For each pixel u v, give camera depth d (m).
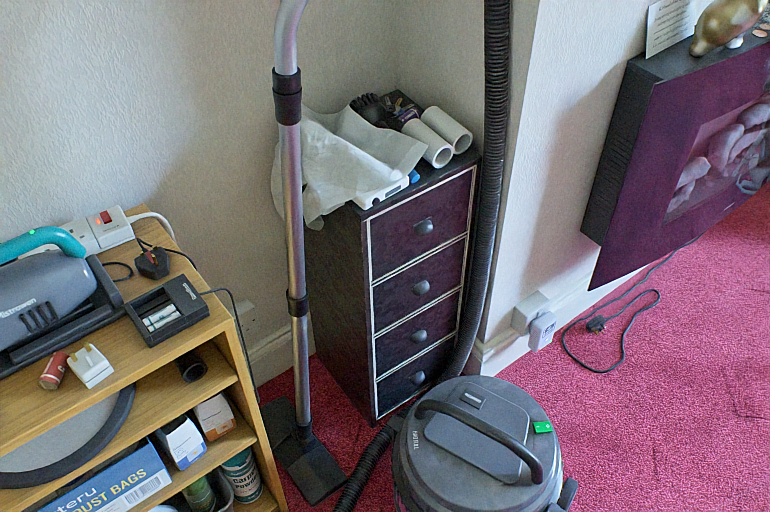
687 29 1.339
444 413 1.294
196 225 1.370
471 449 1.317
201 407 1.228
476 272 1.498
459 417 1.277
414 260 1.370
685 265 2.090
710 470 1.654
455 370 1.728
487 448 1.318
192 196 1.319
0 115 1.005
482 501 1.257
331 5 1.253
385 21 1.357
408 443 1.337
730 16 1.237
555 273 1.725
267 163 1.389
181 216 1.332
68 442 1.065
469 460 1.302
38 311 0.953
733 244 2.145
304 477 1.627
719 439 1.708
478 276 1.503
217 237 1.426
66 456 1.049
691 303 1.993
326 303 1.586
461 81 1.293
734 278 2.053
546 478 1.285
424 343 1.624
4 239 1.128
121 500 1.187
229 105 1.246
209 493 1.438
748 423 1.735
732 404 1.772
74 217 1.185
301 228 1.182
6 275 0.944
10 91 0.994
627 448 1.696
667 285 2.039
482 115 1.289
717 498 1.608
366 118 1.279
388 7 1.340
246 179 1.379
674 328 1.935
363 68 1.396
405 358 1.615
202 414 1.236
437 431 1.343
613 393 1.799
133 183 1.219
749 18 1.245
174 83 1.150
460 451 1.314
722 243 2.148
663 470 1.656
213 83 1.197
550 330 1.697
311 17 1.242
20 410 0.942
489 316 1.632
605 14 1.174
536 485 1.276
